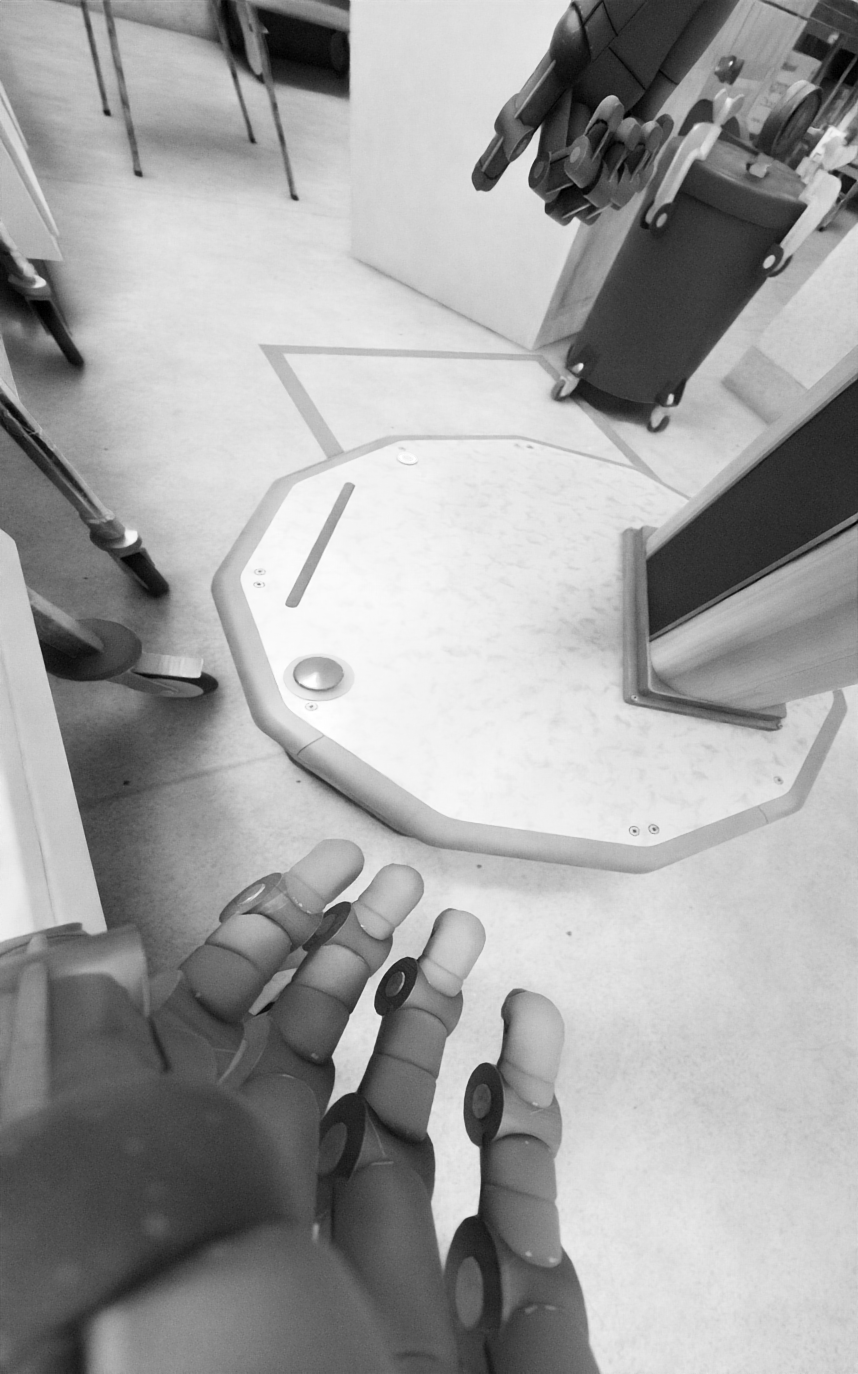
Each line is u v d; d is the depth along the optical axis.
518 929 0.457
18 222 0.613
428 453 0.390
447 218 0.913
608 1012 0.439
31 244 0.637
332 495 0.342
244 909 0.086
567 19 0.221
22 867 0.155
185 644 0.526
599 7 0.216
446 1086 0.387
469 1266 0.063
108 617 0.521
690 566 0.293
